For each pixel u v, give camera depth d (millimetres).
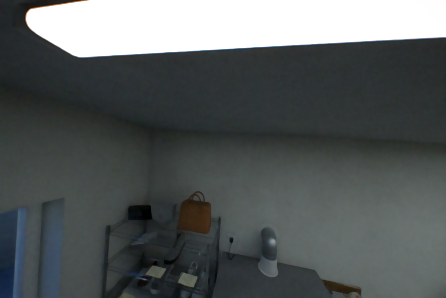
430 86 329
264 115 665
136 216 1129
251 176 1229
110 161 985
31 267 742
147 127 1332
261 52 262
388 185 1056
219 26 153
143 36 174
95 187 896
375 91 370
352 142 1098
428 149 1015
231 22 147
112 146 991
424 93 361
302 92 407
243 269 1082
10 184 561
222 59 290
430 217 1011
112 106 711
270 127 926
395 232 1046
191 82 398
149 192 1402
